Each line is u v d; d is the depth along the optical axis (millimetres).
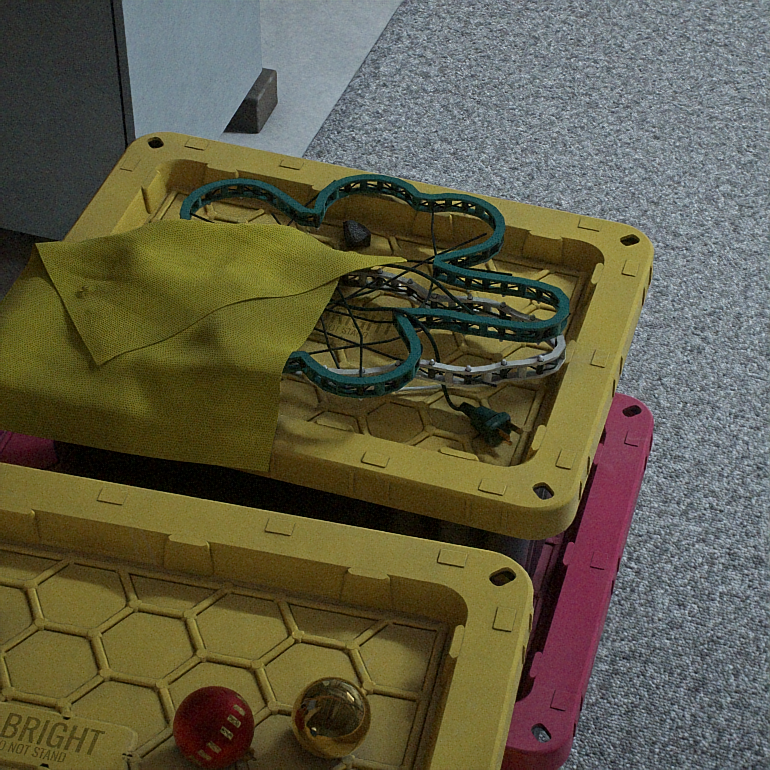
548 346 1738
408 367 1613
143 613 1462
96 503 1506
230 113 2954
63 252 1770
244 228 1779
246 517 1497
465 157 3039
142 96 2570
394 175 3001
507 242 1837
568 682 1787
